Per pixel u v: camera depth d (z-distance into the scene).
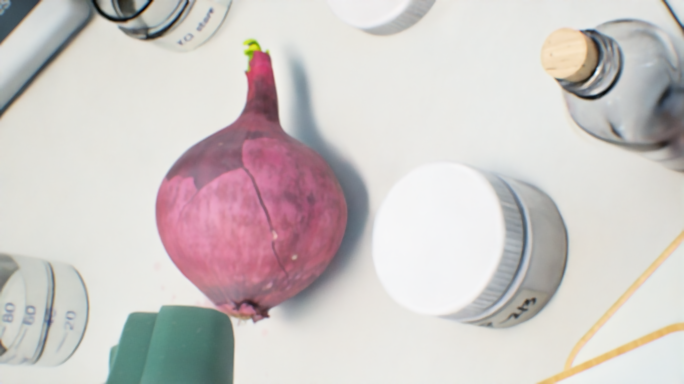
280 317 0.607
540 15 0.553
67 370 0.680
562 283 0.530
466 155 0.563
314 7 0.622
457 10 0.576
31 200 0.713
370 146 0.592
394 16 0.578
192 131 0.654
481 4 0.570
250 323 0.617
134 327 0.148
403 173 0.580
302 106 0.617
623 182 0.521
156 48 0.676
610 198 0.523
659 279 0.478
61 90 0.712
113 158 0.683
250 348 0.615
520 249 0.504
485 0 0.569
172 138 0.661
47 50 0.705
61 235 0.696
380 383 0.572
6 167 0.729
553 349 0.528
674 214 0.507
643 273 0.482
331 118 0.607
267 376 0.607
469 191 0.505
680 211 0.506
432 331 0.561
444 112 0.573
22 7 0.698
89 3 0.709
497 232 0.496
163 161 0.663
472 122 0.564
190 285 0.641
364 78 0.599
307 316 0.599
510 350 0.539
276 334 0.607
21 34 0.701
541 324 0.532
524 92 0.552
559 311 0.529
